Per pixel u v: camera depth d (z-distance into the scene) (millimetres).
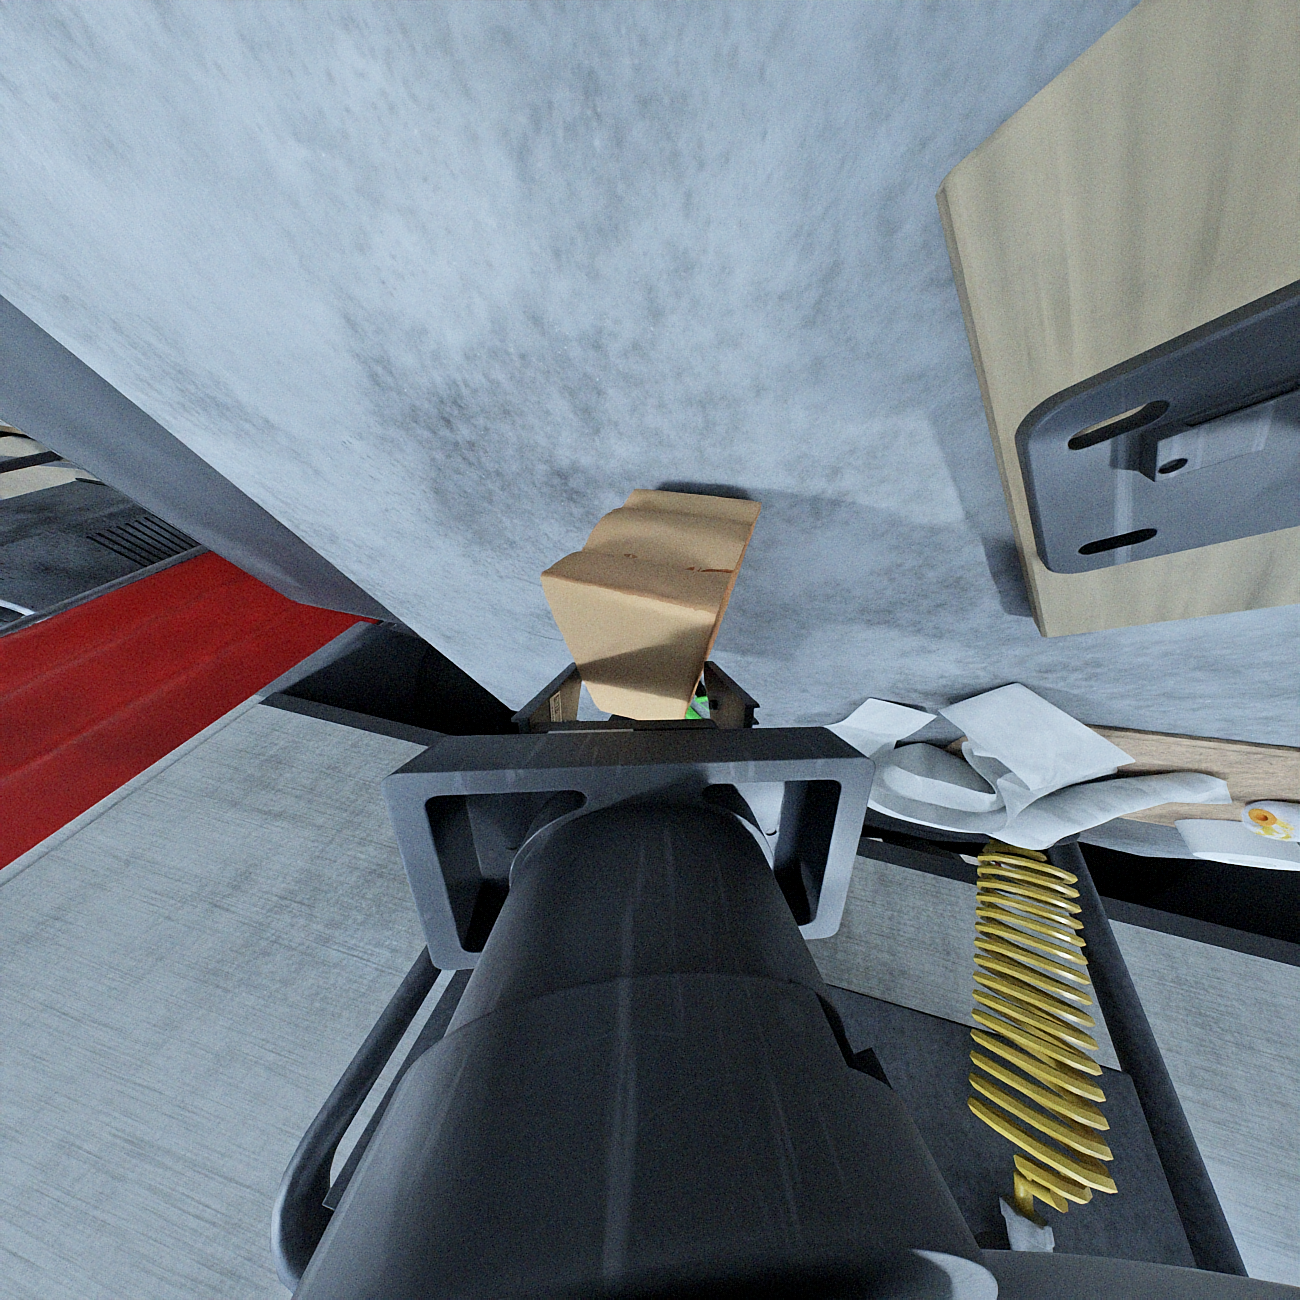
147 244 119
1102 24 58
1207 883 818
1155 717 223
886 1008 380
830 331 99
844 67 66
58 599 1392
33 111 97
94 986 451
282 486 220
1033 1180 281
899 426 116
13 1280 323
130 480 471
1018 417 95
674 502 138
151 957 471
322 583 629
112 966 464
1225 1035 465
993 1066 315
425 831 69
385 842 574
